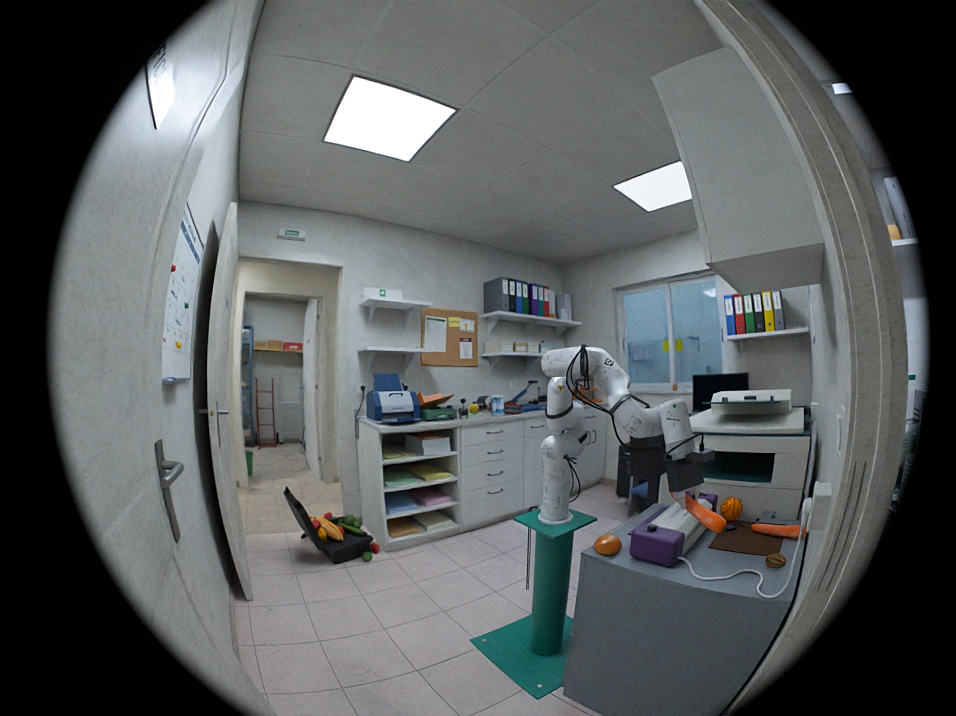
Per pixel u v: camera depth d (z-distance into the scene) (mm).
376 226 2666
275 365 5138
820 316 786
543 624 1009
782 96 287
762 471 927
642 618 613
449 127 1560
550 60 1070
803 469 700
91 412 182
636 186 2080
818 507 355
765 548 566
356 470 2415
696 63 579
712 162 614
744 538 660
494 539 2237
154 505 337
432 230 2953
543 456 1119
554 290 3924
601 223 2767
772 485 788
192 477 964
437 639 1124
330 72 1035
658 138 1520
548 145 1721
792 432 762
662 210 2403
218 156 1002
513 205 2501
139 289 346
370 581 1577
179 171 416
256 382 4783
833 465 387
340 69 1030
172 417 804
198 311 1233
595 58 1023
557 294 3951
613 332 3419
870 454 210
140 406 363
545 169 1981
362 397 2509
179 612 256
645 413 766
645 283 3194
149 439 380
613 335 3418
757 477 885
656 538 683
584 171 1971
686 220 2520
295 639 917
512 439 2622
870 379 229
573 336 3855
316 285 3426
